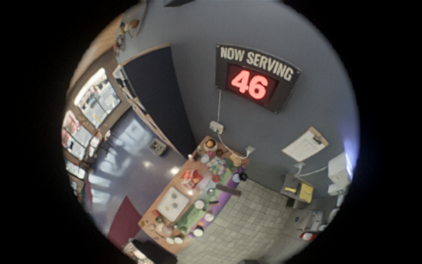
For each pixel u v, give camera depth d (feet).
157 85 1.745
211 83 1.718
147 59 1.115
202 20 0.627
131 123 8.067
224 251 2.037
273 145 1.921
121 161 5.487
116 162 5.327
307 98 0.736
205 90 1.968
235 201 4.455
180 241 1.128
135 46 1.548
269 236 2.274
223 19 0.534
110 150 5.875
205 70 1.526
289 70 0.607
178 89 2.417
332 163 0.578
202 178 2.638
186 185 2.509
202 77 1.708
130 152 6.101
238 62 0.950
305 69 0.493
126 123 8.113
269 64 0.727
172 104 2.537
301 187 1.784
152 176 5.205
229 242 2.589
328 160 0.753
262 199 4.315
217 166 2.887
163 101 2.179
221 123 2.595
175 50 1.373
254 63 0.837
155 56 1.215
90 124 3.858
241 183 5.113
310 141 1.031
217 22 0.611
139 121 8.177
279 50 0.572
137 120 8.281
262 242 2.051
